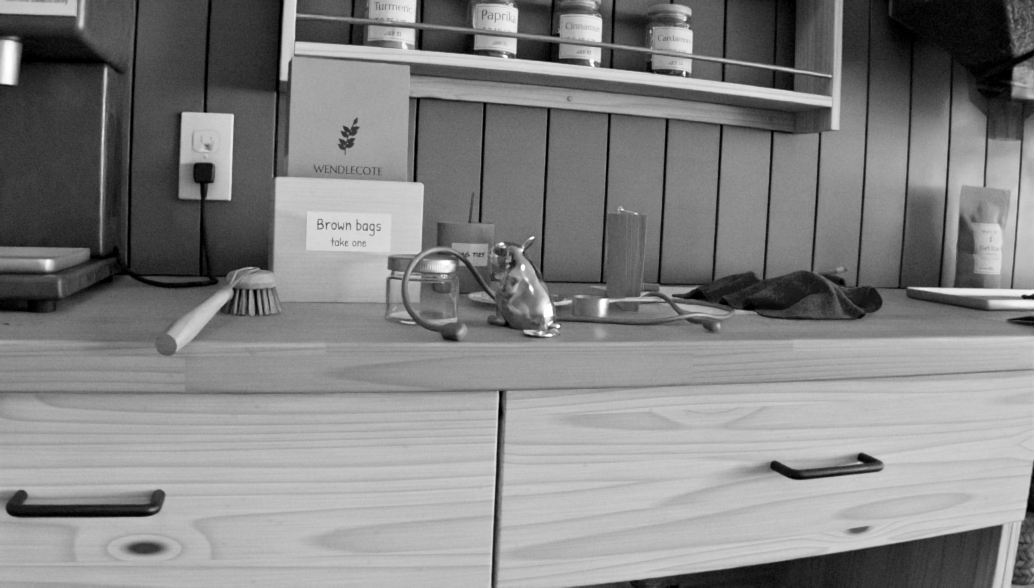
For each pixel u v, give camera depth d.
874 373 0.765
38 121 0.844
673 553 0.756
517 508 0.706
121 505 0.580
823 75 1.188
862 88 1.329
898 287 1.399
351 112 0.873
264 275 0.744
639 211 1.235
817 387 0.783
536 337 0.691
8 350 0.552
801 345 0.736
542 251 1.202
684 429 0.745
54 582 0.603
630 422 0.728
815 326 0.836
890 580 1.097
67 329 0.611
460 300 0.936
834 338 0.753
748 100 1.190
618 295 0.948
